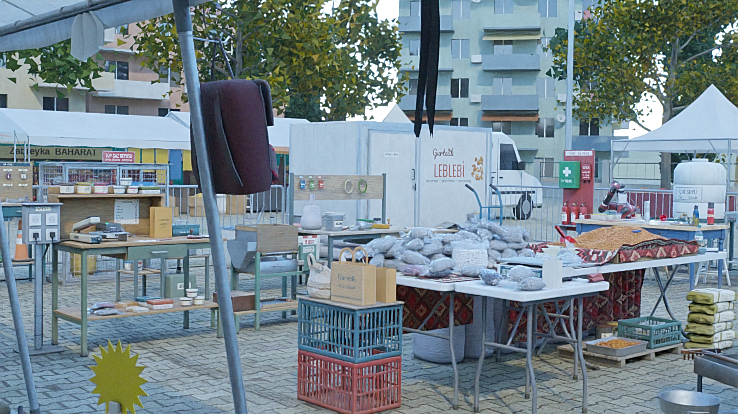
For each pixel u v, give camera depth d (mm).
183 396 5282
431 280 5024
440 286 4929
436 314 5991
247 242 7355
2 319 7766
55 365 6036
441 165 12431
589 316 7155
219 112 2747
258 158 2760
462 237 5897
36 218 6324
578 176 13916
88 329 7357
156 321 7803
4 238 4347
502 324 6313
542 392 5497
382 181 8944
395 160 11806
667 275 11394
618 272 7430
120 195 6858
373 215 11582
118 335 7118
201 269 11694
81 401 5134
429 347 6281
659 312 8697
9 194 10091
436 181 12377
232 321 2881
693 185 12192
